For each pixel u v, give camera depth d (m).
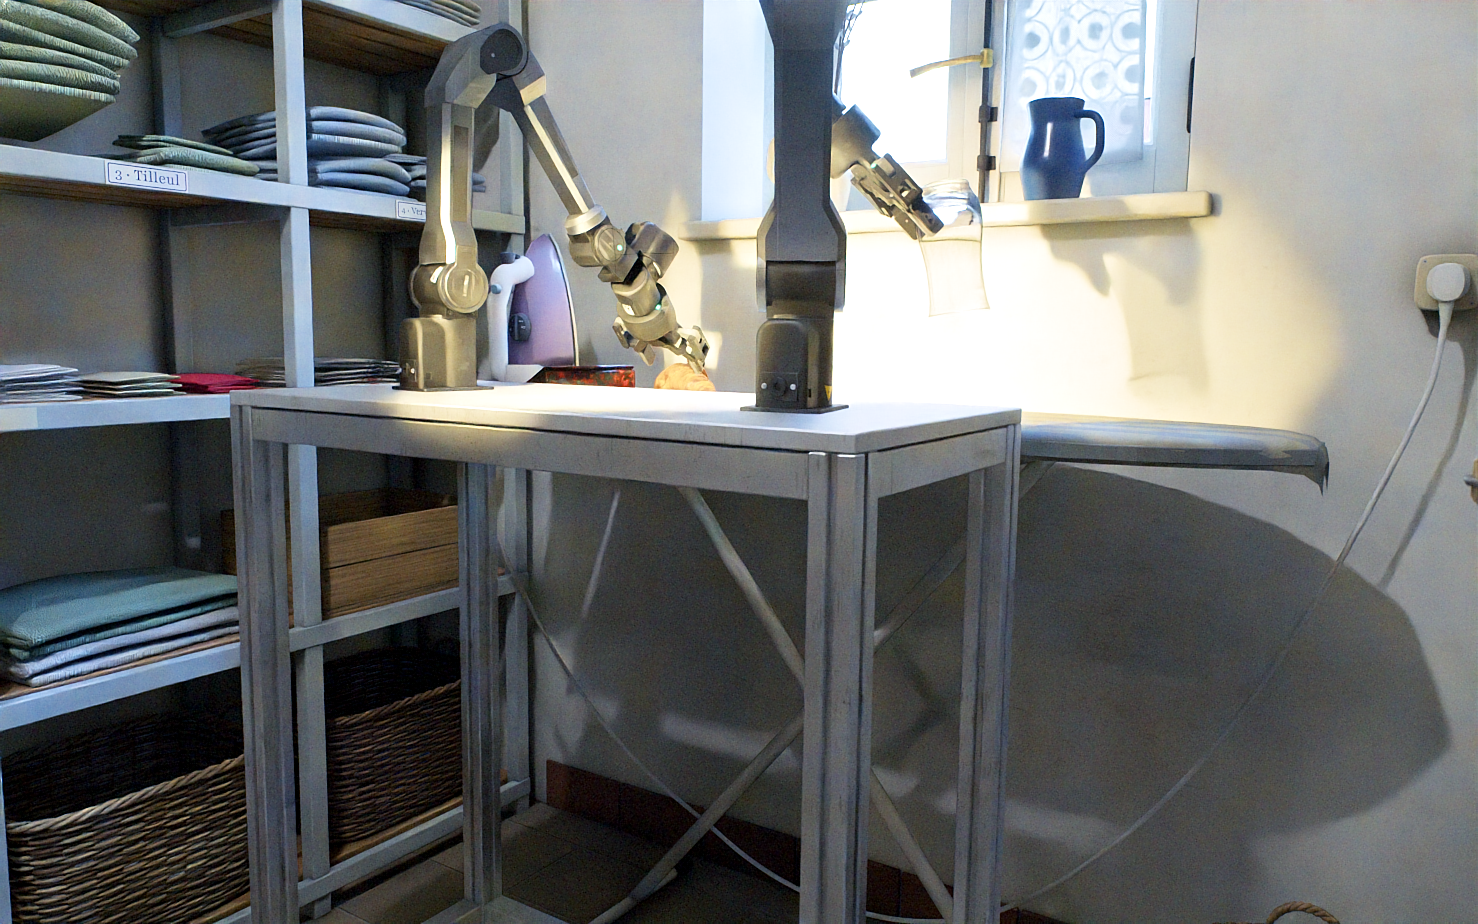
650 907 1.808
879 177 1.137
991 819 1.095
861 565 0.788
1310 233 1.338
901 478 0.842
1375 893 1.364
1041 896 1.617
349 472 2.204
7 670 1.417
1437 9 1.244
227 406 1.557
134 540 1.845
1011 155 1.793
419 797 1.981
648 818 2.037
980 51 1.786
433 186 1.234
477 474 1.478
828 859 0.812
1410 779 1.331
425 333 1.216
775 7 0.861
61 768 1.714
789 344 0.947
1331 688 1.371
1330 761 1.379
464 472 1.490
